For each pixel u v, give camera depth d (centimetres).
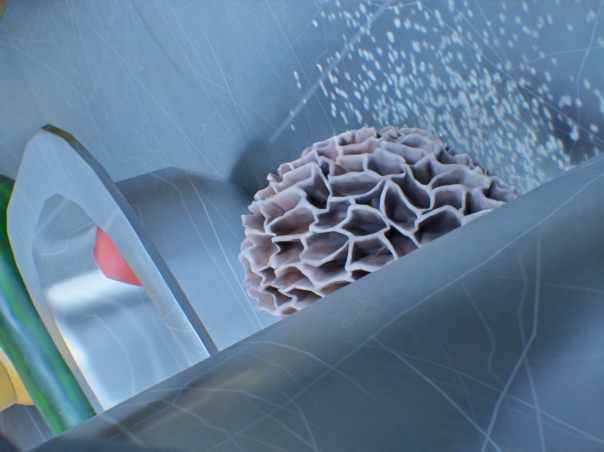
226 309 28.9
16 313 43.9
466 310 14.9
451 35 22.4
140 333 36.2
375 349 14.6
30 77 42.3
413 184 22.1
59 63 39.4
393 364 14.3
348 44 25.3
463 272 15.5
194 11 30.2
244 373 14.7
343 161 23.1
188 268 28.9
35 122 44.1
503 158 22.9
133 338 36.2
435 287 15.3
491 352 14.3
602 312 14.7
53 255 34.6
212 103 31.7
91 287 35.7
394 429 13.7
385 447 13.5
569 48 20.1
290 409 14.0
